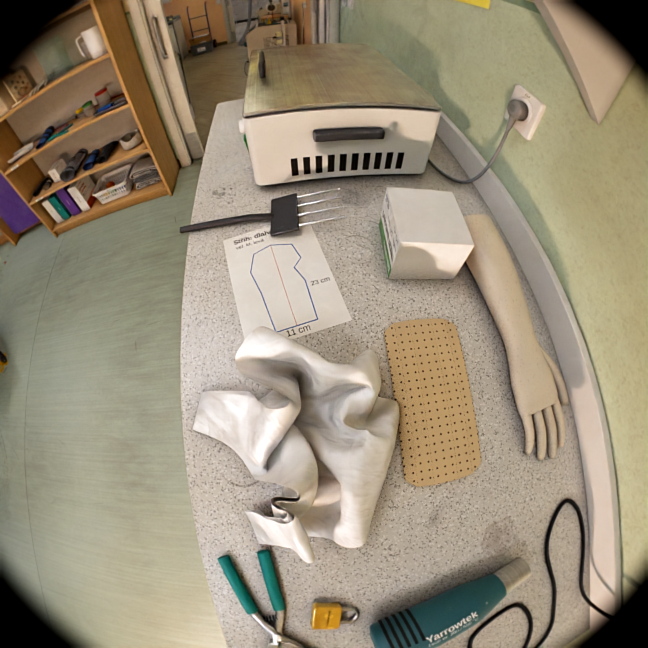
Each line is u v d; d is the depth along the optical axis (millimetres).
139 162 1637
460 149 565
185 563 943
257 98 400
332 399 360
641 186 190
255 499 329
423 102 400
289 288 448
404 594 270
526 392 349
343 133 424
